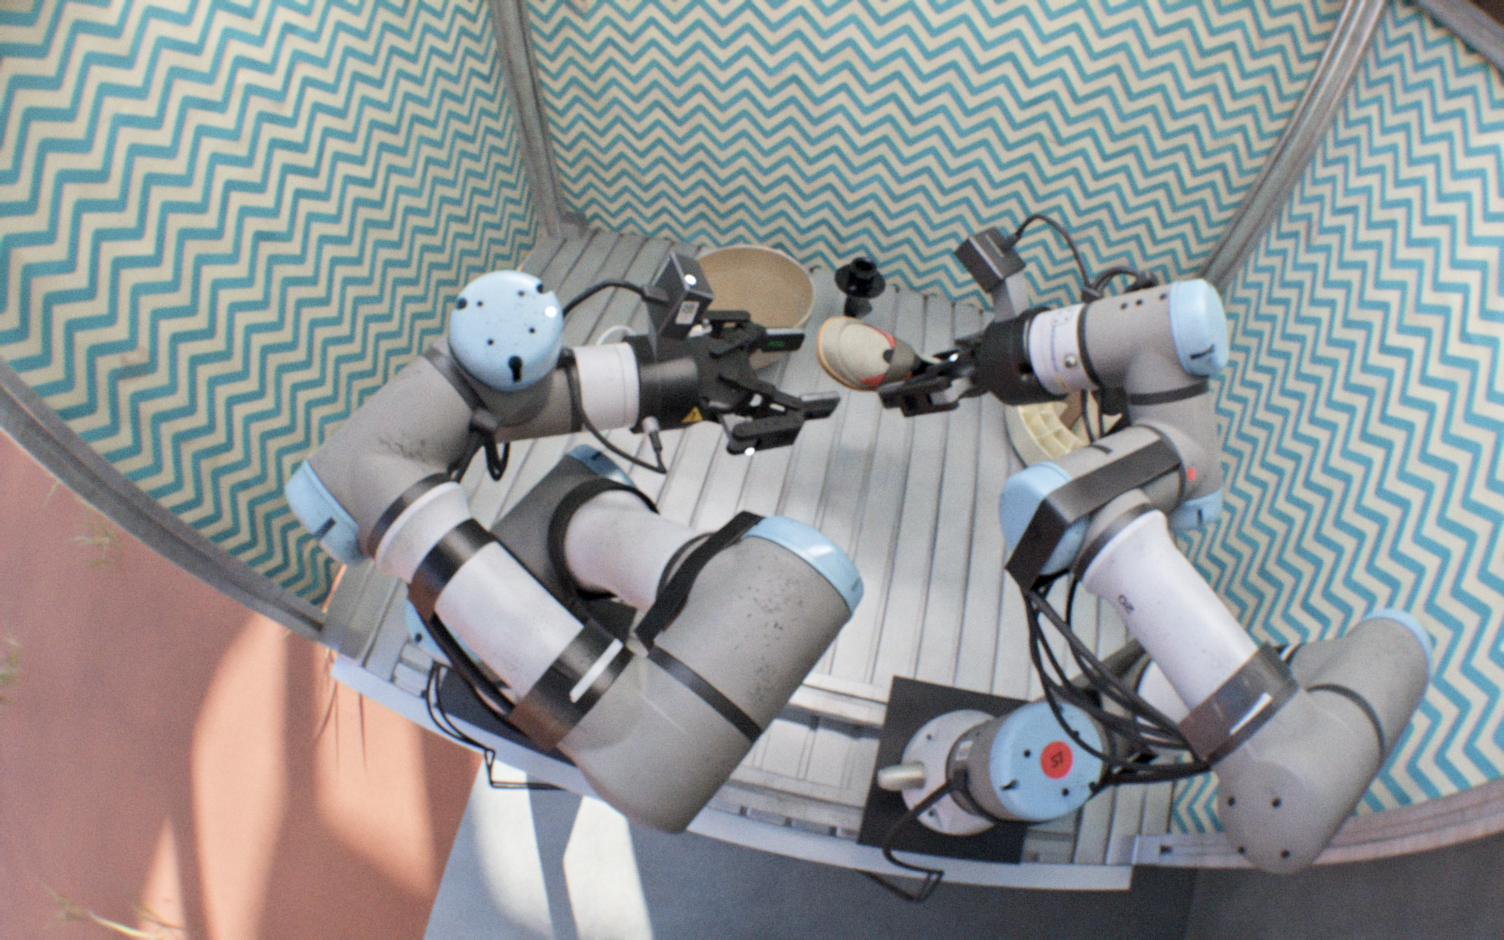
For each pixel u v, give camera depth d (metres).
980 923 1.098
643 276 0.935
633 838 1.209
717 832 0.544
